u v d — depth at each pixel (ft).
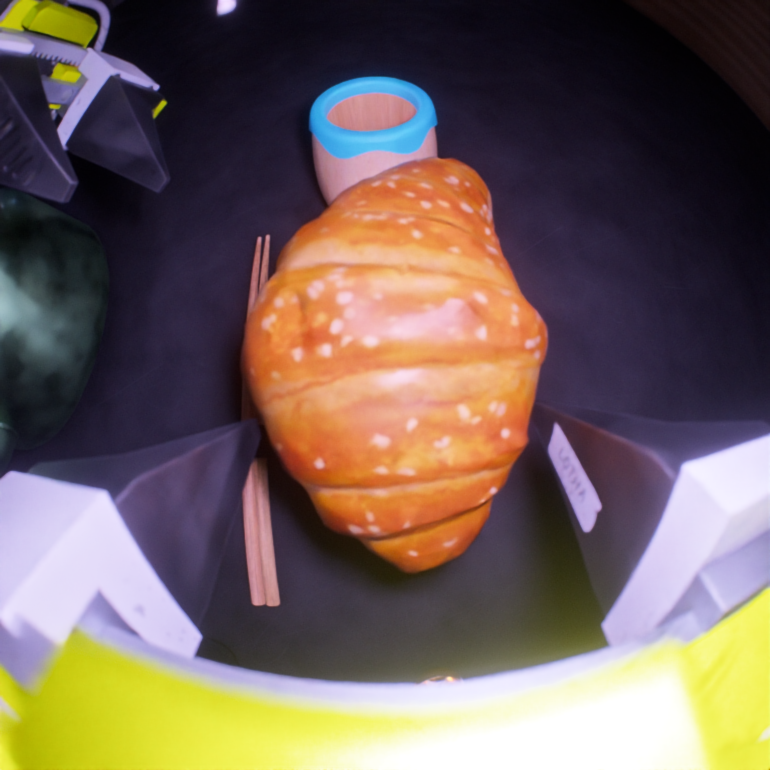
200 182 0.746
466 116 0.745
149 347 0.663
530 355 0.255
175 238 0.714
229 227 0.707
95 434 0.634
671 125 0.751
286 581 0.562
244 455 0.295
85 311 0.564
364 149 0.431
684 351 0.598
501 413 0.244
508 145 0.718
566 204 0.678
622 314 0.622
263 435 0.595
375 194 0.288
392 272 0.227
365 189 0.297
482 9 0.930
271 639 0.538
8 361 0.391
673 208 0.672
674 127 0.749
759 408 0.550
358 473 0.238
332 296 0.221
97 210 0.772
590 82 0.790
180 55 0.971
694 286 0.625
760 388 0.560
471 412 0.235
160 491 0.174
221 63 0.896
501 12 0.925
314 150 0.494
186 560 0.184
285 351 0.237
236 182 0.734
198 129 0.800
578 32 0.900
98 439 0.632
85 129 0.248
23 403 0.452
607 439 0.179
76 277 0.534
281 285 0.244
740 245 0.644
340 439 0.233
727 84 0.929
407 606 0.544
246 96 0.817
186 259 0.699
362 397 0.227
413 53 0.827
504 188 0.691
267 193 0.719
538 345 0.261
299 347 0.231
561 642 0.502
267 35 0.927
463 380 0.232
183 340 0.661
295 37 0.900
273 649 0.533
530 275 0.647
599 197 0.680
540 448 0.585
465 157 0.713
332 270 0.229
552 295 0.637
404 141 0.427
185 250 0.704
